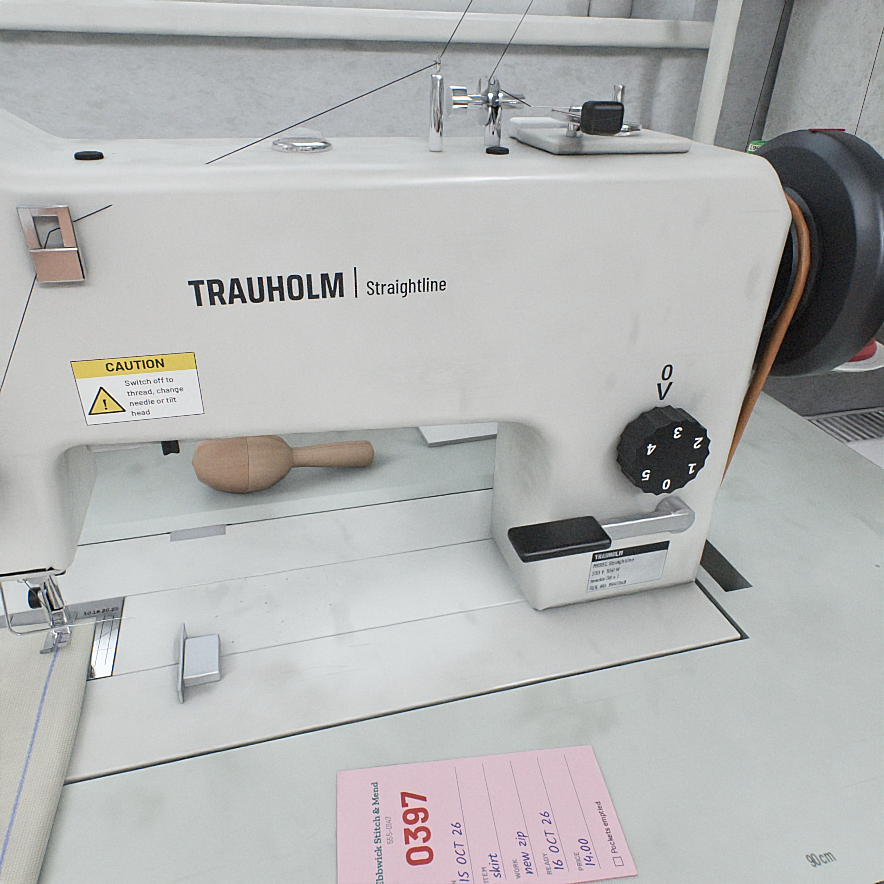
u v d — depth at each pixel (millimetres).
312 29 556
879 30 567
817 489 534
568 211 290
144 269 256
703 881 281
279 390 294
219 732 335
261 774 317
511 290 300
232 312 273
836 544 475
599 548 354
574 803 307
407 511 496
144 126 574
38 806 298
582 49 637
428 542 466
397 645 386
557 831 296
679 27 632
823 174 343
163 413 285
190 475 531
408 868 281
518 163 281
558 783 315
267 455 493
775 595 429
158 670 367
